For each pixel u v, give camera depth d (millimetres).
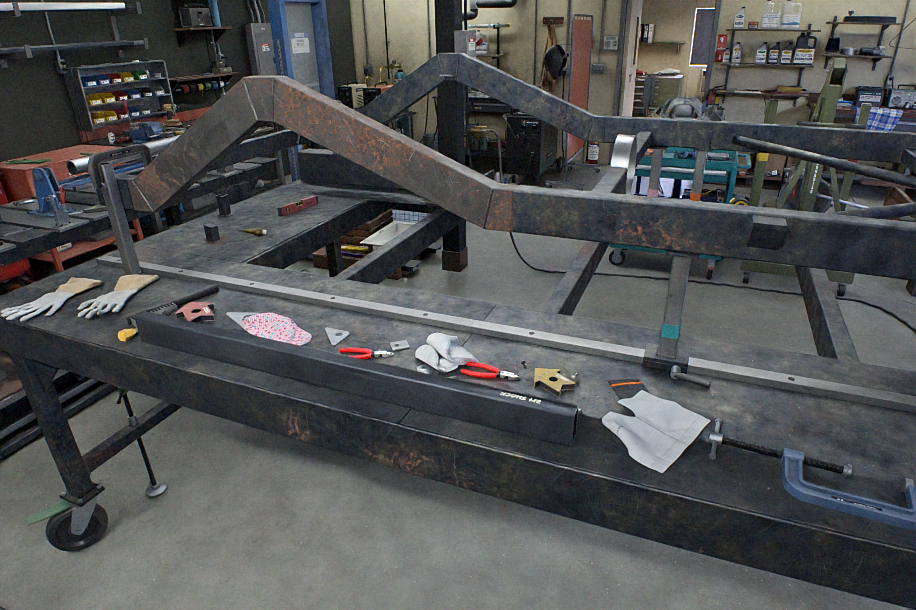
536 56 7456
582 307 3850
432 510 2265
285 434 1348
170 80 5449
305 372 1307
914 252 1050
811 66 6135
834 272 3876
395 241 2191
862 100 6099
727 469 1041
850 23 5810
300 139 2719
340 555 2075
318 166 2989
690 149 4321
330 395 1278
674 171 3979
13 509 2280
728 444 1086
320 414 1269
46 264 4788
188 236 2282
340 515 2248
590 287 4137
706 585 1925
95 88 4924
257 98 1472
